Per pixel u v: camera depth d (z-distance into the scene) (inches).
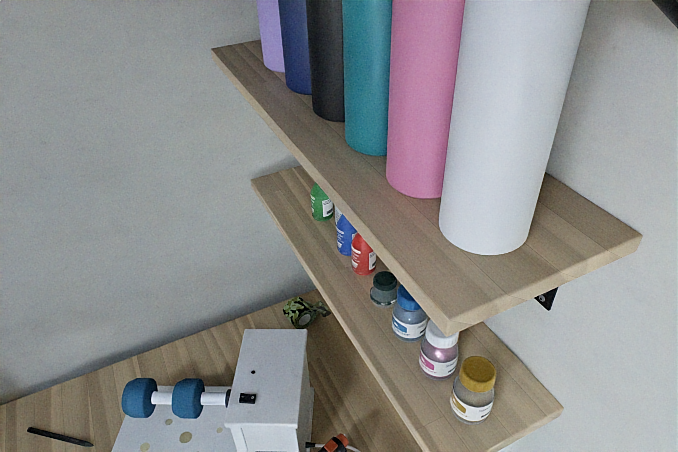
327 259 31.02
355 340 26.19
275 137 39.17
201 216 40.16
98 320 41.28
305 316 45.07
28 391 42.09
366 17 17.24
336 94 22.16
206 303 45.60
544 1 10.93
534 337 23.33
